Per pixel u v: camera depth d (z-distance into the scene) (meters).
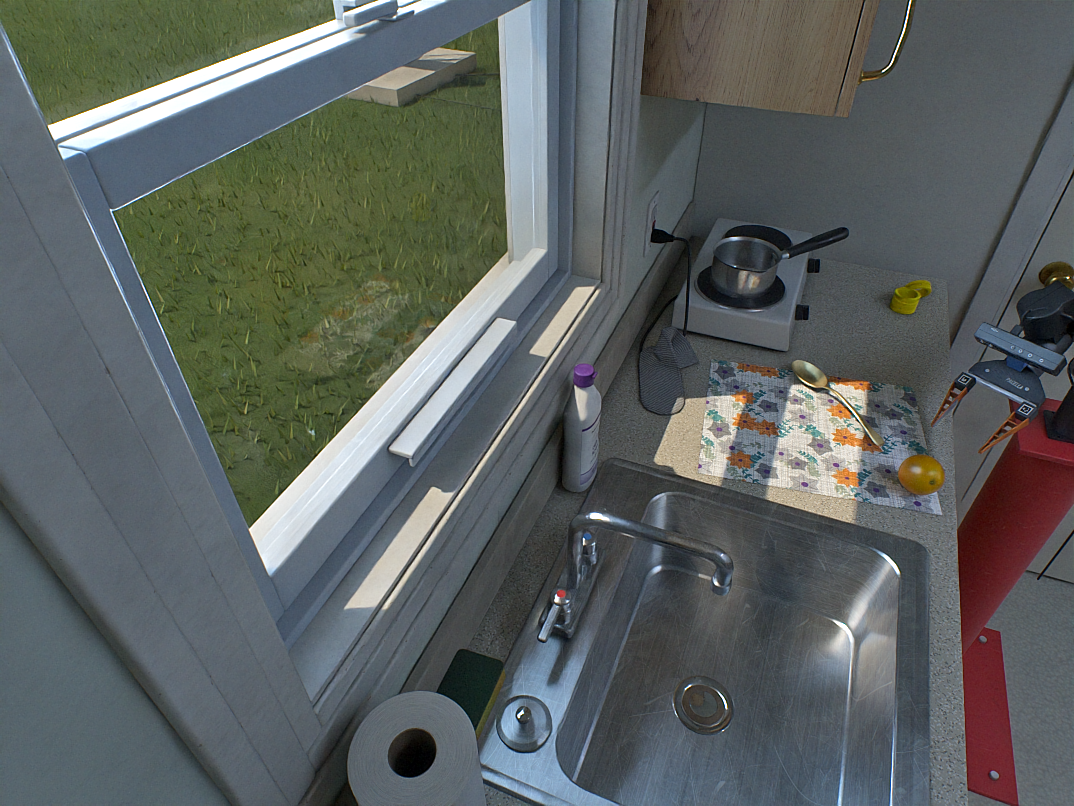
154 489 0.377
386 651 0.705
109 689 0.399
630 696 1.055
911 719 0.852
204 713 0.455
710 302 1.430
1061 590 2.056
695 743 1.001
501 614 0.969
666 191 1.474
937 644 0.930
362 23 0.570
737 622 1.149
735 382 1.350
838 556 1.081
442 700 0.639
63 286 0.307
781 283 1.466
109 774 0.415
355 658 0.655
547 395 1.000
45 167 0.287
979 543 1.428
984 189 1.527
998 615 1.994
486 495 0.866
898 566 1.022
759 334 1.407
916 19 1.393
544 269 1.097
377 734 0.616
